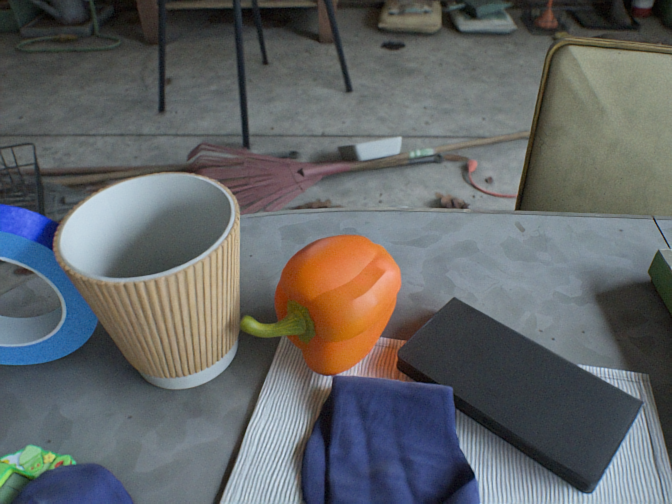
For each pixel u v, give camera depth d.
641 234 0.467
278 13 3.272
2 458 0.308
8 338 0.366
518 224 0.481
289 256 0.457
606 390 0.332
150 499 0.305
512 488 0.302
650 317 0.396
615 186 0.576
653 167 0.556
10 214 0.319
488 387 0.336
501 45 2.804
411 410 0.325
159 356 0.327
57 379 0.368
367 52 2.770
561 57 0.542
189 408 0.349
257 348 0.385
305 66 2.656
